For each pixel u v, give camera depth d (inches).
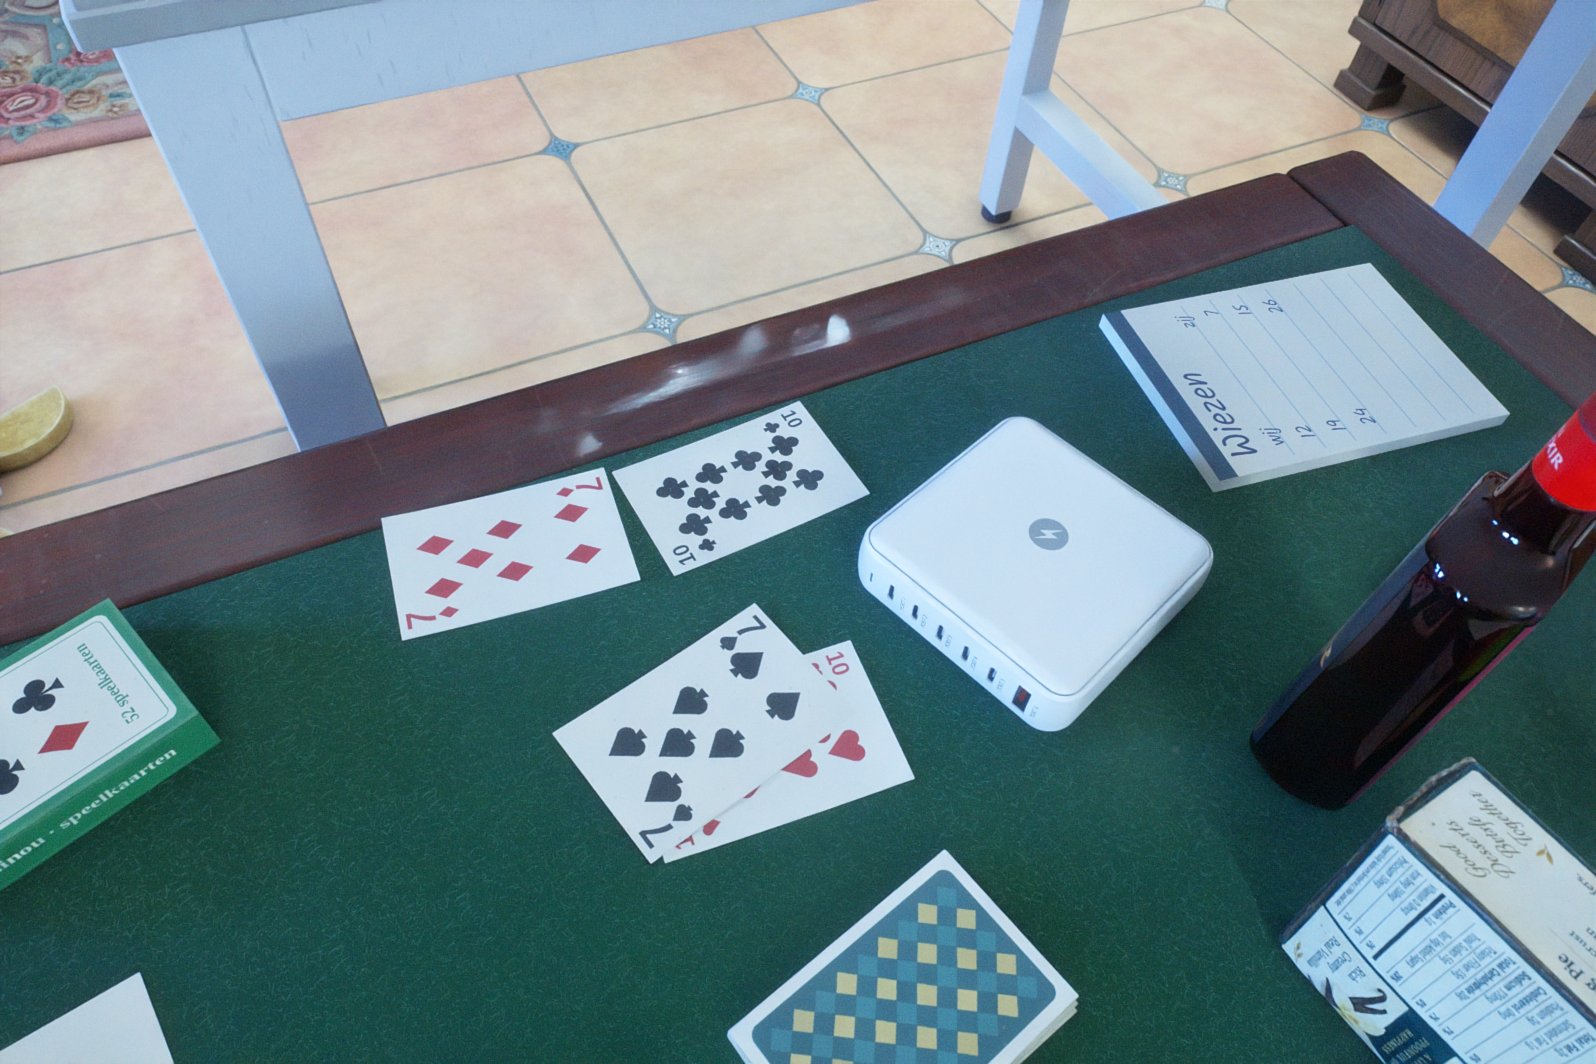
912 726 15.42
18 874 13.51
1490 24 68.22
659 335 61.30
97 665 14.48
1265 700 15.95
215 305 60.88
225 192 18.82
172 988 12.89
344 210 66.31
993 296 20.93
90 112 69.94
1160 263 21.77
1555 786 15.36
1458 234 22.80
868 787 14.80
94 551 16.46
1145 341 19.98
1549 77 35.99
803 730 15.25
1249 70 81.06
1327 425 18.93
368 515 17.12
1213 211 22.88
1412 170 74.43
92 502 52.46
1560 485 10.65
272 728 14.92
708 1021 12.97
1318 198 23.51
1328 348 20.11
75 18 15.64
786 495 17.77
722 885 13.94
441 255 64.31
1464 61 70.65
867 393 19.25
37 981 12.86
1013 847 14.43
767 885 13.97
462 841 14.11
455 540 16.89
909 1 84.61
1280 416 18.99
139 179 67.09
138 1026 12.60
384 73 18.53
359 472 17.62
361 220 65.83
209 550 16.58
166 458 54.29
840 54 79.58
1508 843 11.10
